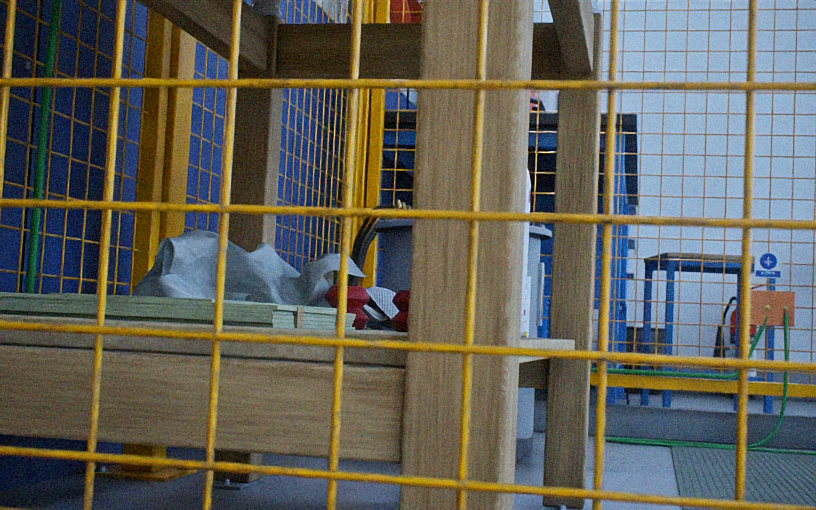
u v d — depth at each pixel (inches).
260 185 64.76
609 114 16.85
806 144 204.91
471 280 17.04
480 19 17.35
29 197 59.66
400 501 23.55
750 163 16.39
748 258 16.30
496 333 23.40
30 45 59.26
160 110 65.87
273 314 29.67
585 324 60.57
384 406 24.13
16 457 59.11
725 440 105.97
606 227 16.71
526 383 61.32
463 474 16.84
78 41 57.15
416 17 134.03
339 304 17.42
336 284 115.30
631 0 213.16
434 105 24.04
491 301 23.47
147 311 30.09
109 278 68.92
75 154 64.32
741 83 16.39
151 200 65.35
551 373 60.71
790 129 205.66
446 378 23.53
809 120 205.14
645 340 135.30
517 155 23.72
